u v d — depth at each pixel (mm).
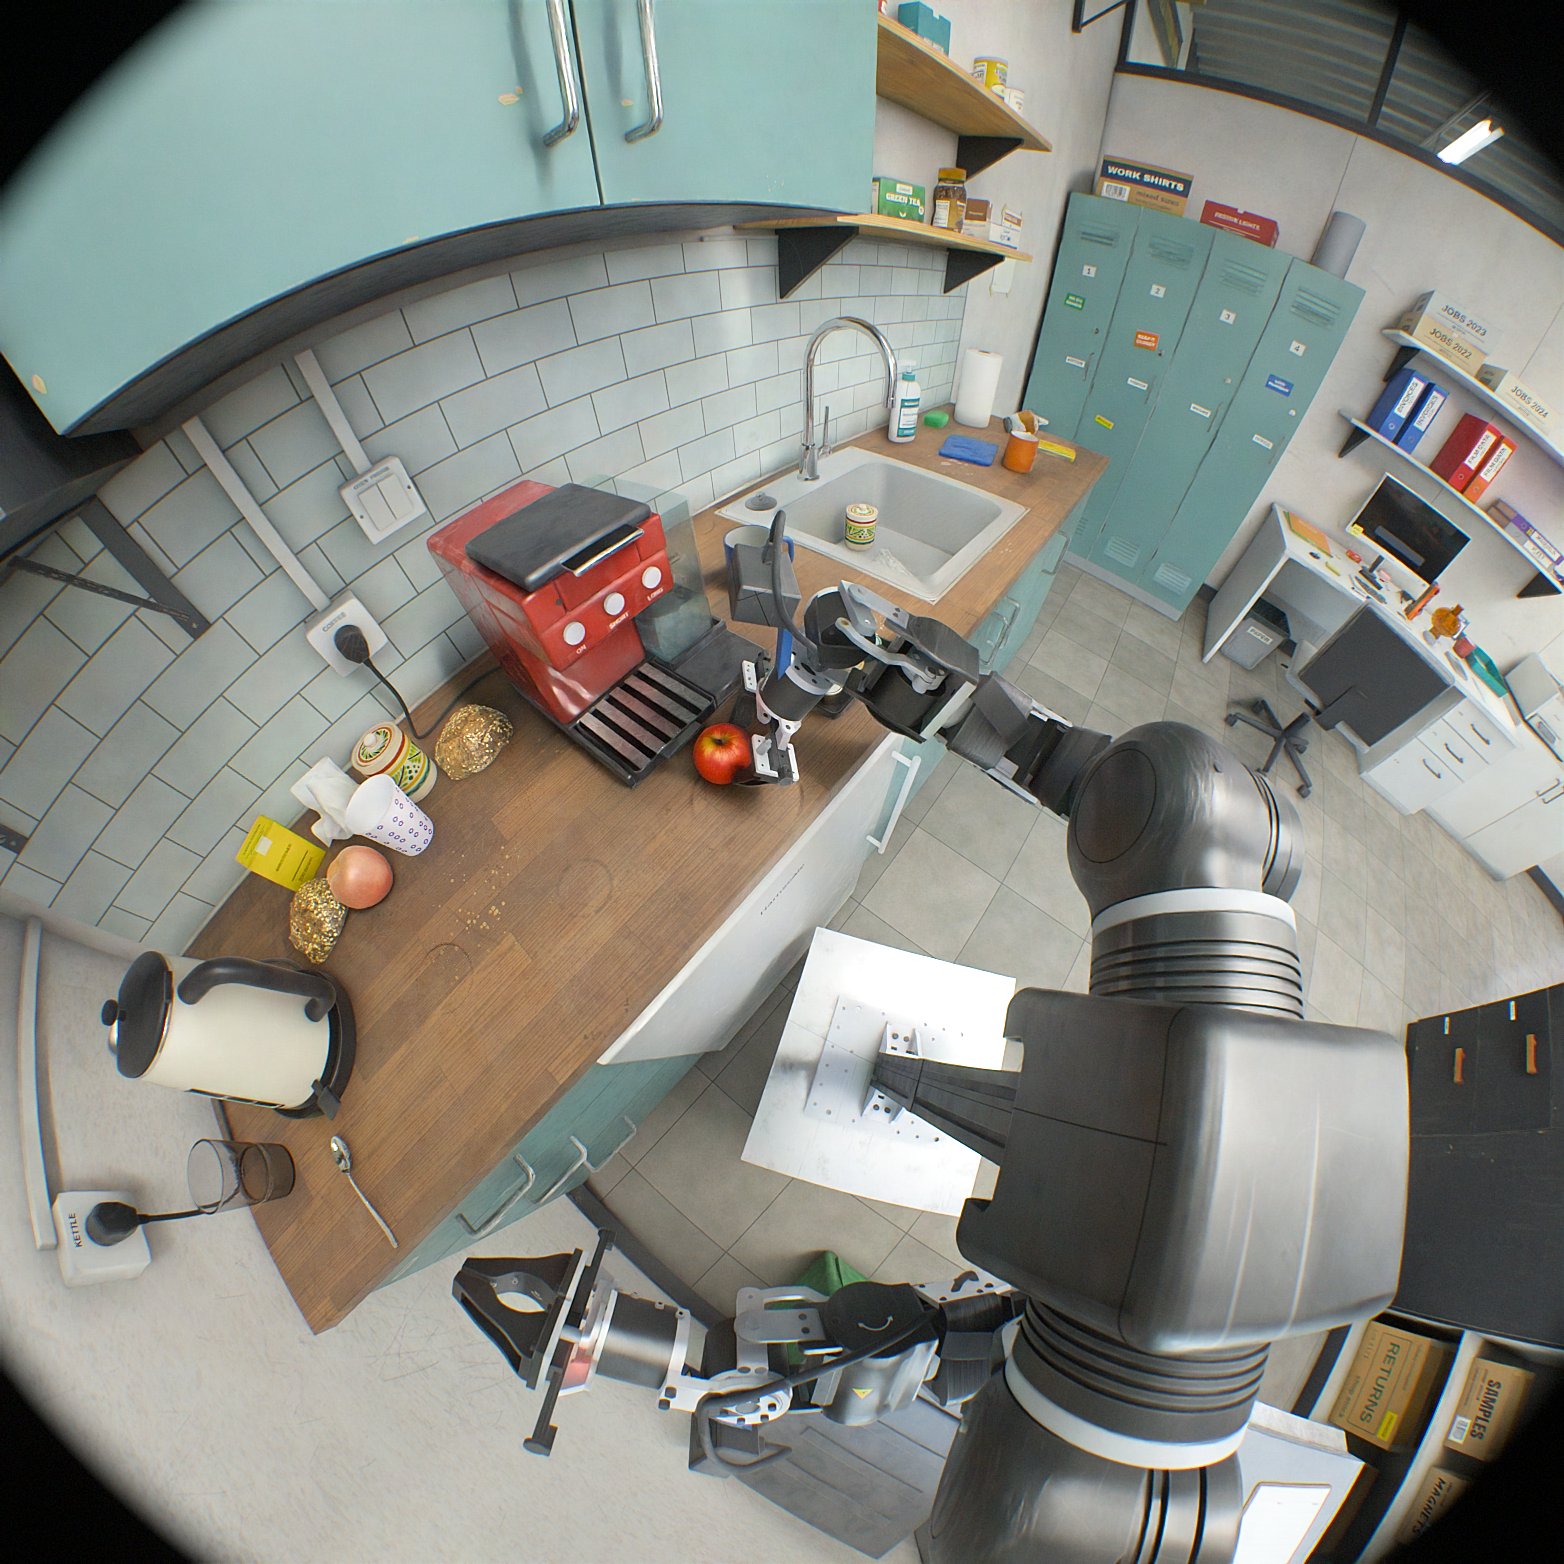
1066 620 2029
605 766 543
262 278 97
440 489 481
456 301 338
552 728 588
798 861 575
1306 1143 70
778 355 759
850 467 985
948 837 1460
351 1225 262
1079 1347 79
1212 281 897
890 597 710
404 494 418
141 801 301
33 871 175
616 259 433
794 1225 901
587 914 457
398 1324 289
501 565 315
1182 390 1296
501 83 96
